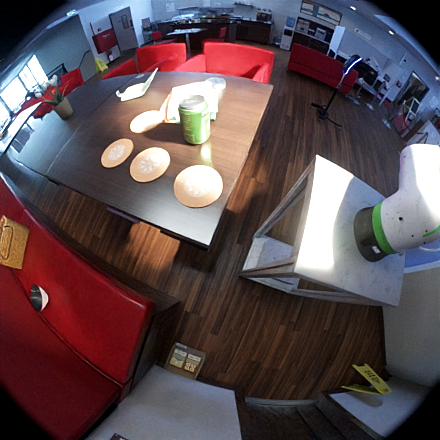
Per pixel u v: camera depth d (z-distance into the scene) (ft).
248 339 3.765
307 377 3.264
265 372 3.426
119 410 1.231
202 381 3.195
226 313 3.986
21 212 2.299
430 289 1.650
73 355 1.452
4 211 2.309
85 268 2.020
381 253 0.927
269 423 2.111
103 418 0.817
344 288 1.024
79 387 0.950
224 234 4.590
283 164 5.298
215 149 1.242
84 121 1.465
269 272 1.650
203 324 3.893
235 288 4.179
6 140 1.969
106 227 4.622
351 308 3.883
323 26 6.008
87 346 1.630
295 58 6.532
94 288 1.927
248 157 5.348
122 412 1.218
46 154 1.344
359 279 1.038
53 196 5.004
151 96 1.519
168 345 3.682
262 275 1.997
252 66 2.452
